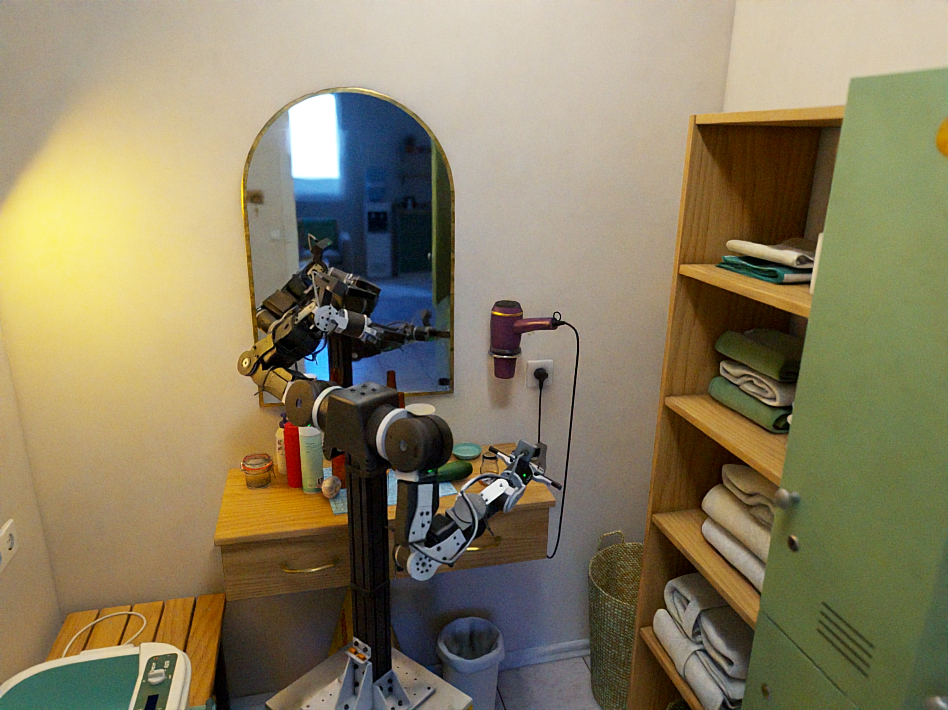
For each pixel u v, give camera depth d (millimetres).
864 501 925
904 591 869
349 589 1959
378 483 1392
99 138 1562
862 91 888
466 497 1310
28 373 1676
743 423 1468
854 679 961
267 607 2034
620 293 2003
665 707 1938
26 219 1575
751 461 1310
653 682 1897
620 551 2228
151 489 1839
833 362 965
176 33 1536
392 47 1653
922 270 817
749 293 1287
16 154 1532
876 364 892
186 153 1614
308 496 1732
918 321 826
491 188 1816
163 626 1811
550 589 2271
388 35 1643
